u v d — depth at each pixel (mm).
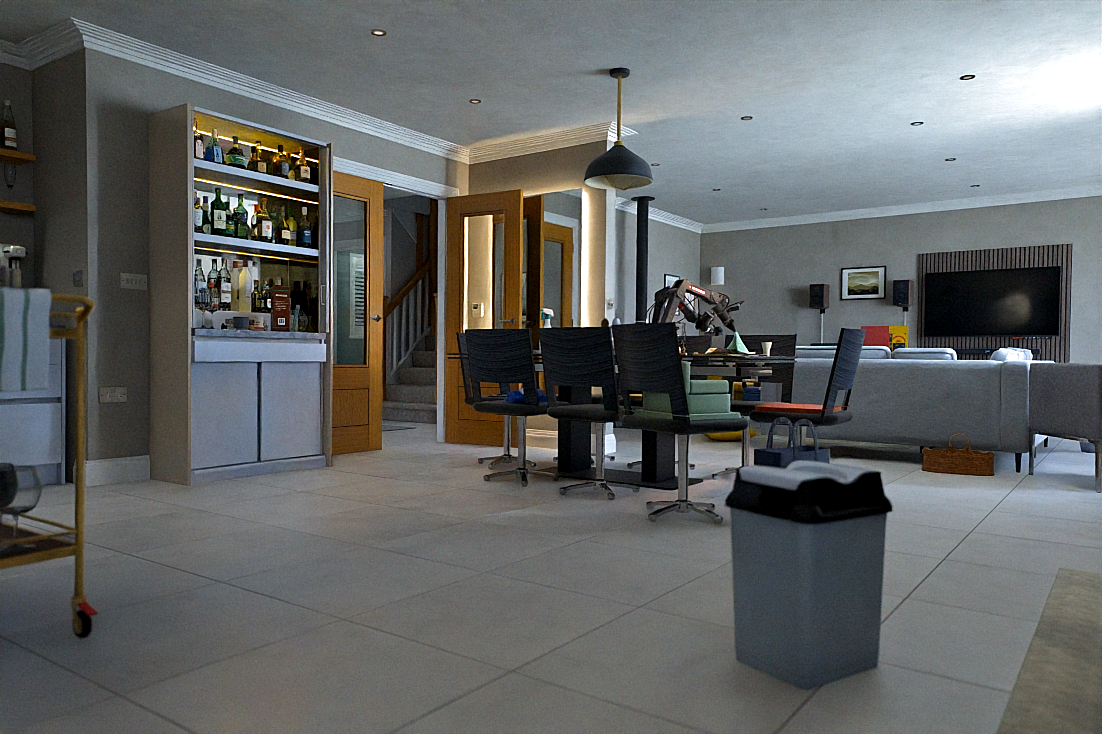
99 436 4440
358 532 3301
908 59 4624
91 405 4404
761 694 1761
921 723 1639
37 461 4352
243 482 4553
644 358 3515
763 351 4597
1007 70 4806
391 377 9290
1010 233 8442
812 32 4243
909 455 6156
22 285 4719
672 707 1689
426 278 9761
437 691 1756
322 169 5176
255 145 5148
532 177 6426
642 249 8614
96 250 4411
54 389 4410
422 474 4903
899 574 2756
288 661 1923
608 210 6040
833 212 9388
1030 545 3225
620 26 4175
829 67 4747
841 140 6321
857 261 9345
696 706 1696
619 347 3697
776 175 7532
